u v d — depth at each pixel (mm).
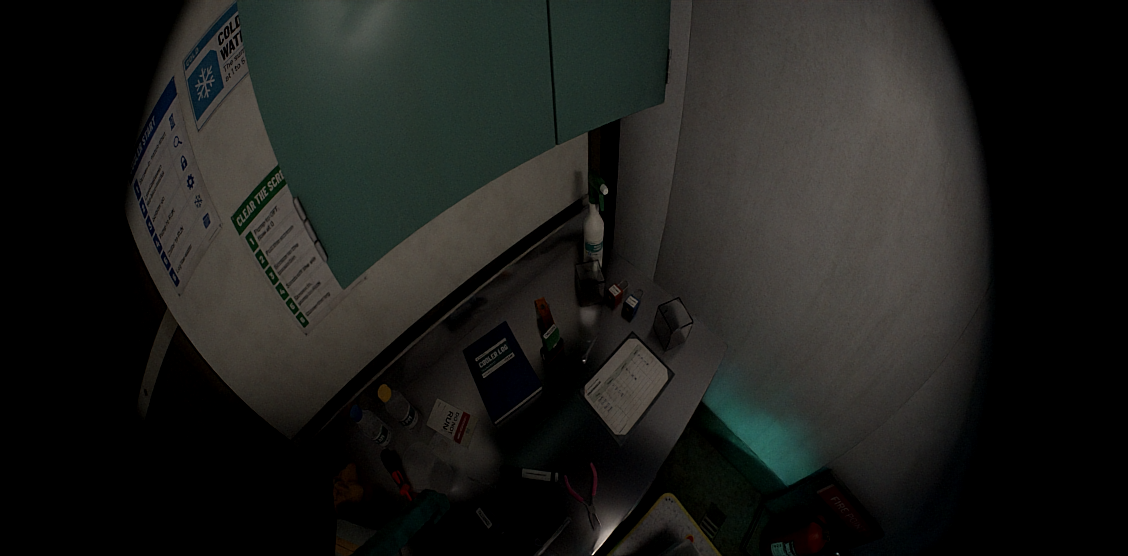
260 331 306
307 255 363
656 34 394
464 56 223
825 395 600
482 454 570
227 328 226
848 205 379
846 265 435
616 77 388
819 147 399
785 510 846
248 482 314
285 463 450
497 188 662
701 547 806
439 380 686
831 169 391
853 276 421
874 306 370
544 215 833
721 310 922
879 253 323
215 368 200
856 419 479
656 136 826
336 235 208
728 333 934
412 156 240
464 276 714
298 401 430
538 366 700
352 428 566
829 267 489
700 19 493
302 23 88
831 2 180
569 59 313
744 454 1090
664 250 1046
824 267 505
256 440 347
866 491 421
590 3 280
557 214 940
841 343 505
